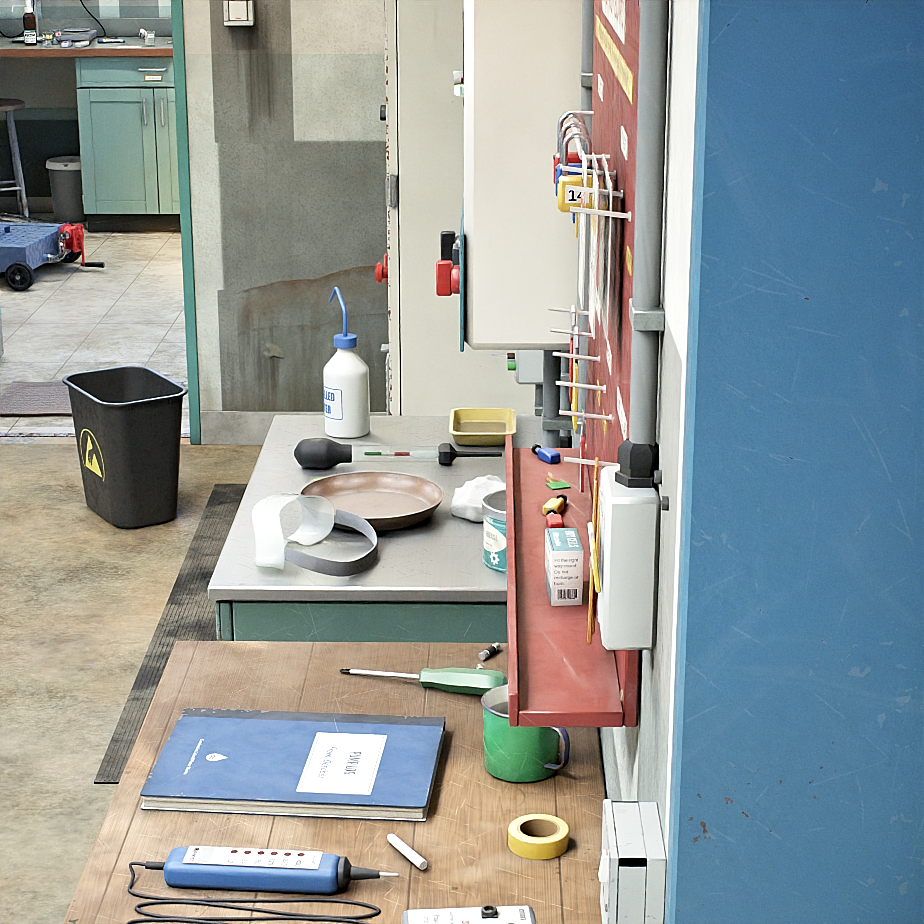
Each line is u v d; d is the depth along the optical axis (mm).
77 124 9741
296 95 5713
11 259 8146
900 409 1120
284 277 5885
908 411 1120
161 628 4616
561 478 2137
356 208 5815
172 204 9263
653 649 1441
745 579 1154
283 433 3098
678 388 1255
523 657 1666
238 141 5759
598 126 1987
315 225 5834
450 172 3522
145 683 4315
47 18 9580
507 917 1694
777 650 1168
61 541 5210
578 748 2106
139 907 1789
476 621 2478
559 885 1828
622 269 1603
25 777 3887
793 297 1100
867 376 1114
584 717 1562
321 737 2092
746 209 1085
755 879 1217
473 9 2279
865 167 1076
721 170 1078
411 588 2456
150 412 5197
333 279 5884
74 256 8671
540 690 1601
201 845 1901
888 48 1056
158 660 4437
